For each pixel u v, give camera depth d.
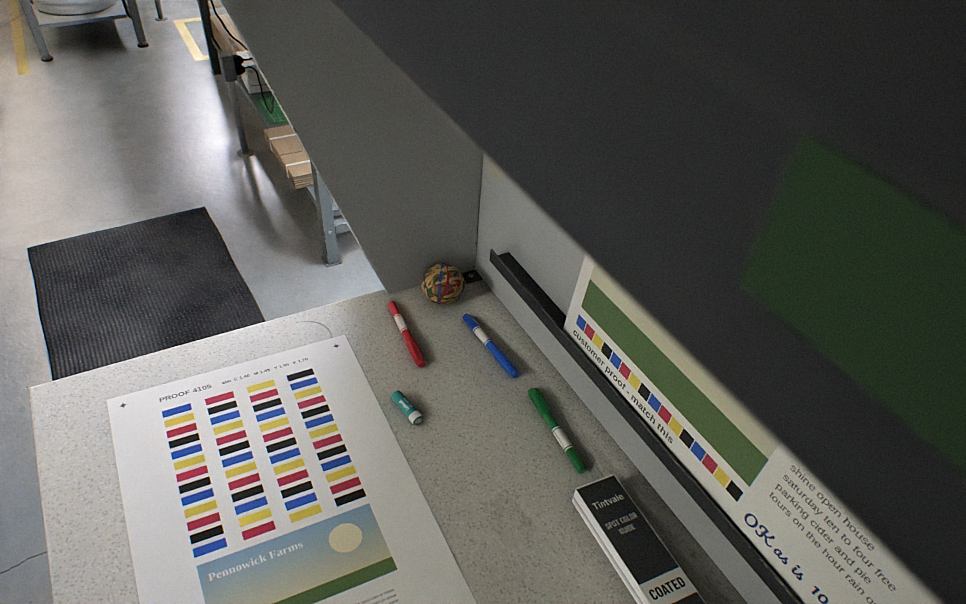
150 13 3.994
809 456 0.102
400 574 0.675
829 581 0.538
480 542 0.706
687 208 0.108
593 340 0.741
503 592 0.670
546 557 0.699
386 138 0.798
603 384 0.733
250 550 0.683
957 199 0.072
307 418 0.805
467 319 0.931
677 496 0.728
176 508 0.711
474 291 0.989
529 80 0.137
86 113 3.107
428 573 0.678
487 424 0.816
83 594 0.640
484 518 0.726
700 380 0.611
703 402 0.615
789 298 0.095
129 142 2.947
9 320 2.144
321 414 0.810
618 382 0.721
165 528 0.694
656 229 0.116
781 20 0.084
